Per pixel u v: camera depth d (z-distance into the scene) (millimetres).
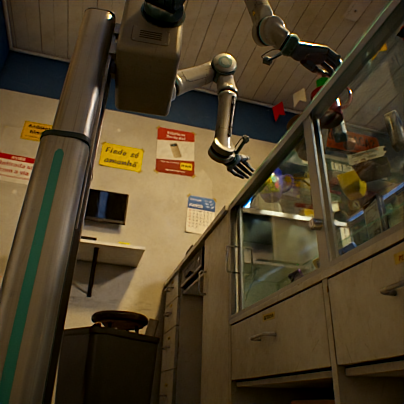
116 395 1486
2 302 688
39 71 3053
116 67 1063
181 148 3104
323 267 845
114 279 2490
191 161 3075
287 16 2772
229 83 1417
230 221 1508
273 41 1074
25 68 3028
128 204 2756
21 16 2804
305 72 3240
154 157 2997
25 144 2735
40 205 783
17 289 700
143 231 2696
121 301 2440
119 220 2601
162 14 1033
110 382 1479
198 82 1408
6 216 2469
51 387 749
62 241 767
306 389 1296
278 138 3463
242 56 3110
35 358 658
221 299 1461
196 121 3280
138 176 2881
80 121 913
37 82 3000
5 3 2684
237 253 1477
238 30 2891
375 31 792
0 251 2362
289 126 1271
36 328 678
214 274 1595
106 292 2438
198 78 1401
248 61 3155
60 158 841
